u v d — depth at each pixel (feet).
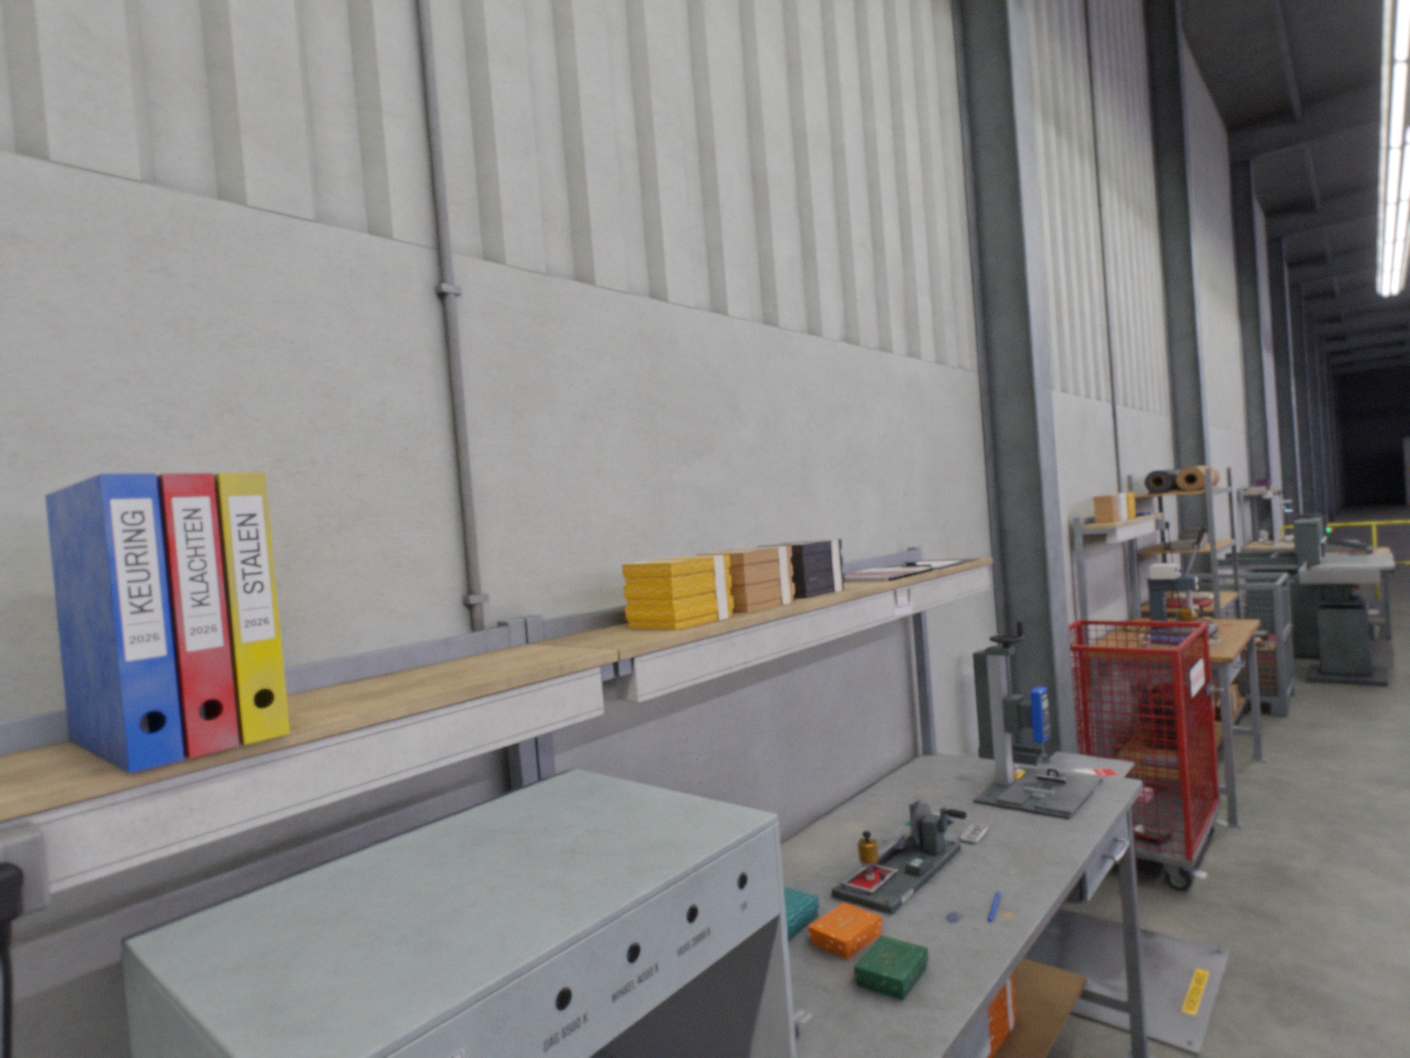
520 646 4.991
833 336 8.662
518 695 4.024
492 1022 2.421
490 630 4.897
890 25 10.257
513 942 2.647
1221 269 33.120
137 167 3.790
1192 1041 8.351
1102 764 9.935
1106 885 11.897
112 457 3.660
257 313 4.169
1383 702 19.856
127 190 3.755
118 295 3.708
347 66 4.734
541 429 5.558
